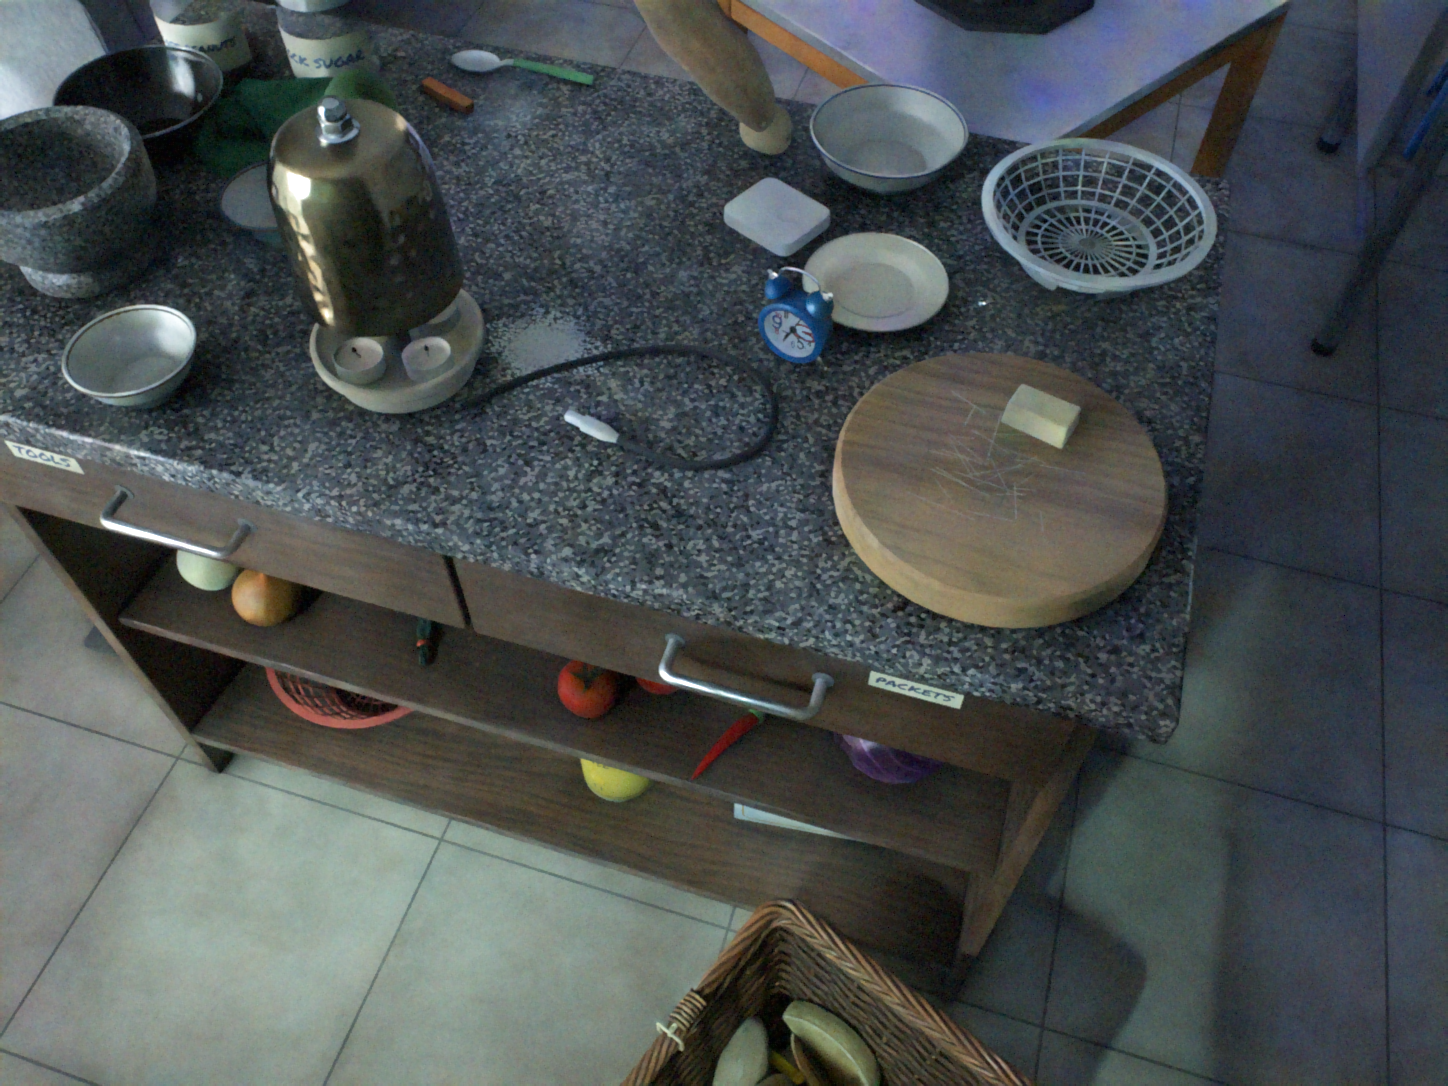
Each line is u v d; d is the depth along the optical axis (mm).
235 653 1335
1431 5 1666
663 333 999
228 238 1069
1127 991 1482
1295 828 1609
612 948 1513
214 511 1013
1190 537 874
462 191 1109
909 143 1143
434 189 836
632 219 1086
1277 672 1752
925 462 871
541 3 2825
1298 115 2565
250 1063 1432
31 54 2129
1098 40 1315
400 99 1195
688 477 907
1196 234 1014
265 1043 1445
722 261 1052
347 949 1512
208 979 1490
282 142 798
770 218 1062
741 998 1340
